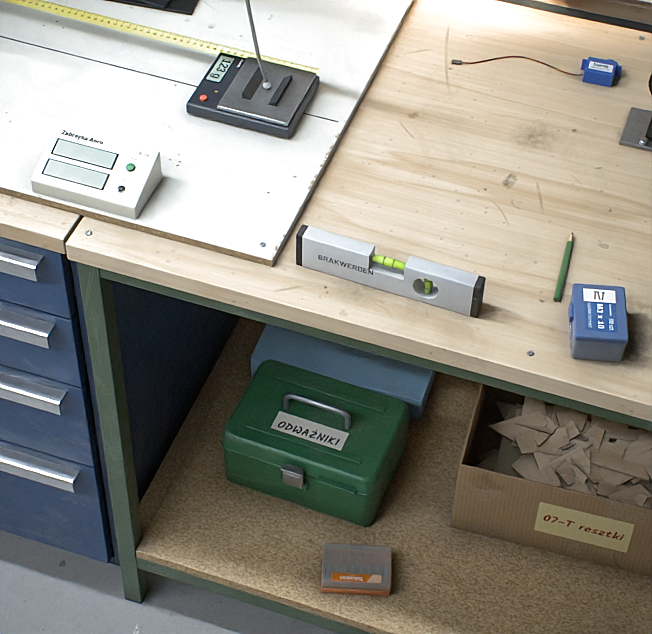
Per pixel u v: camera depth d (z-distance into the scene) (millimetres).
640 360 1667
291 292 1727
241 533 2274
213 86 1936
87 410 2052
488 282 1746
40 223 1796
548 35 2080
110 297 1869
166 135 1896
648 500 2243
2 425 2143
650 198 1853
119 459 2087
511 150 1910
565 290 1739
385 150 1905
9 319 1931
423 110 1962
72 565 2406
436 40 2067
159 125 1909
